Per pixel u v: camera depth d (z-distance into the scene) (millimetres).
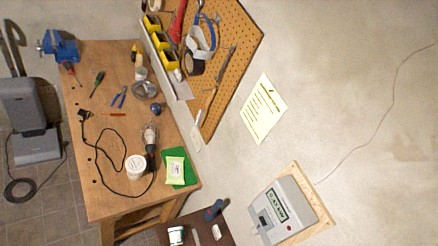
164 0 1392
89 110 1478
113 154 1371
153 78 1769
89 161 1311
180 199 1568
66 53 1616
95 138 1392
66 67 1570
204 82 1165
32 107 1811
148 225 1842
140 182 1329
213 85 1101
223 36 974
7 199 1869
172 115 1639
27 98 1734
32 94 1731
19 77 1718
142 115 1569
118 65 1740
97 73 1647
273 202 784
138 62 1697
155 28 1432
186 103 1377
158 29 1444
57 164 2115
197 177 1444
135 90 1647
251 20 830
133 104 1595
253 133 948
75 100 1487
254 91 902
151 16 1482
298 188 771
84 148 1342
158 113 1580
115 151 1384
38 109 1856
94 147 1350
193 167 1472
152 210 1894
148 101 1643
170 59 1349
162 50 1319
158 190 1334
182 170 1418
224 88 1030
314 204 742
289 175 789
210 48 980
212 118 1158
